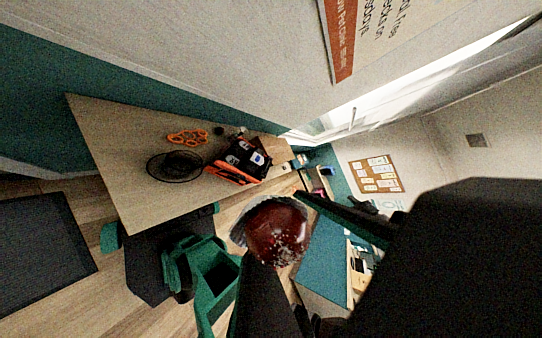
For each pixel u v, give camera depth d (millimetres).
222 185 343
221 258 414
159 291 594
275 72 266
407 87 452
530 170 989
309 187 2943
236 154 294
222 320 861
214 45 184
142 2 127
